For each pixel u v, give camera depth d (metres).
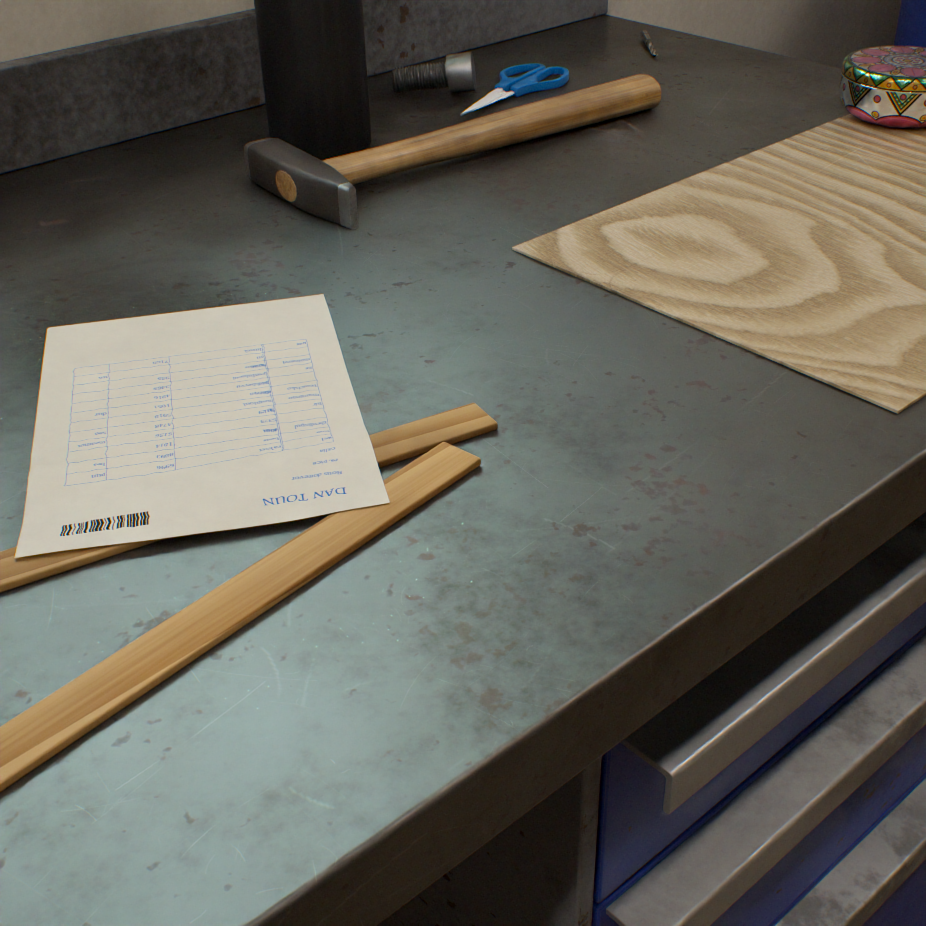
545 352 0.605
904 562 0.630
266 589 0.449
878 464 0.516
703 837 0.639
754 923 0.774
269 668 0.419
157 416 0.559
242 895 0.342
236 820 0.364
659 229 0.725
